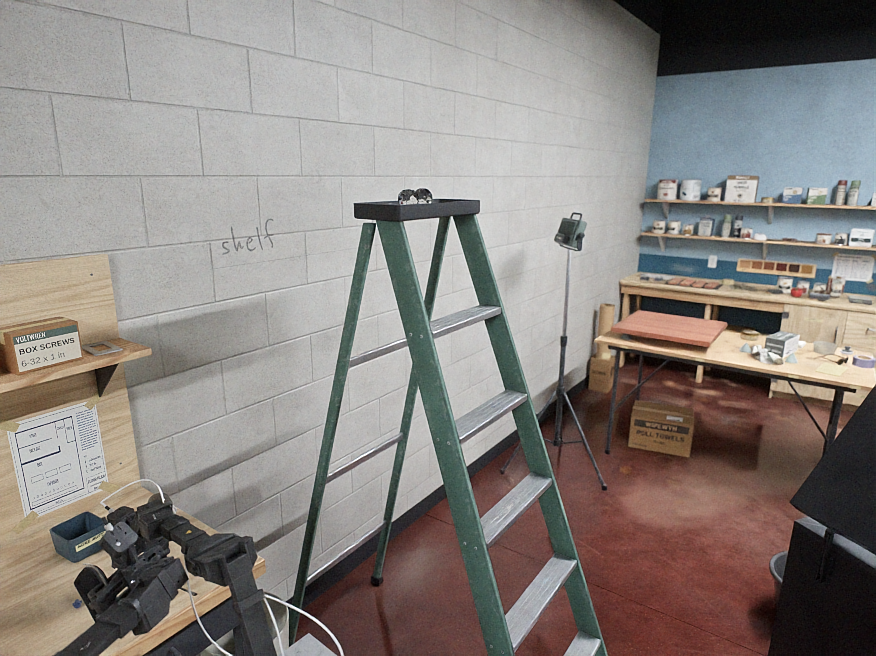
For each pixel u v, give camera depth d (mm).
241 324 1997
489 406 1795
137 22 1561
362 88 2296
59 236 1488
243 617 1015
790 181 4966
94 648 832
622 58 4605
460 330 3207
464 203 1777
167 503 1249
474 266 1892
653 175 5606
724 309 5489
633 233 5580
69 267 1501
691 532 3043
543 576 1871
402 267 1563
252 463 2134
